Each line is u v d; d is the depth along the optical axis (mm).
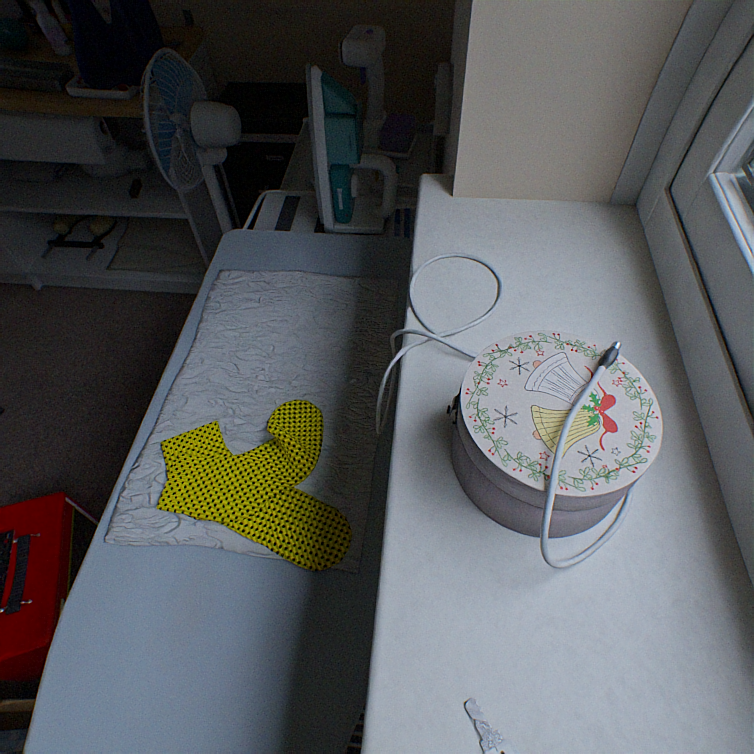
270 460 703
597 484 332
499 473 346
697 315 462
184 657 570
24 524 1317
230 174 1852
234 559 632
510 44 505
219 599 605
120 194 1903
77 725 539
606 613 361
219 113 1228
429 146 1333
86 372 1933
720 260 439
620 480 333
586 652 347
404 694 336
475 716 326
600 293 541
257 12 1747
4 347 2020
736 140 445
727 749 319
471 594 371
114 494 688
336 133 870
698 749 318
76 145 1609
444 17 1698
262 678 555
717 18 475
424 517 406
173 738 527
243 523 652
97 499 1631
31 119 1577
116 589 615
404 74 1854
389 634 358
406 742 321
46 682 562
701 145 486
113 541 648
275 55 1850
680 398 462
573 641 351
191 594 609
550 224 609
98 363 1956
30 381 1917
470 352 489
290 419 741
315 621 587
